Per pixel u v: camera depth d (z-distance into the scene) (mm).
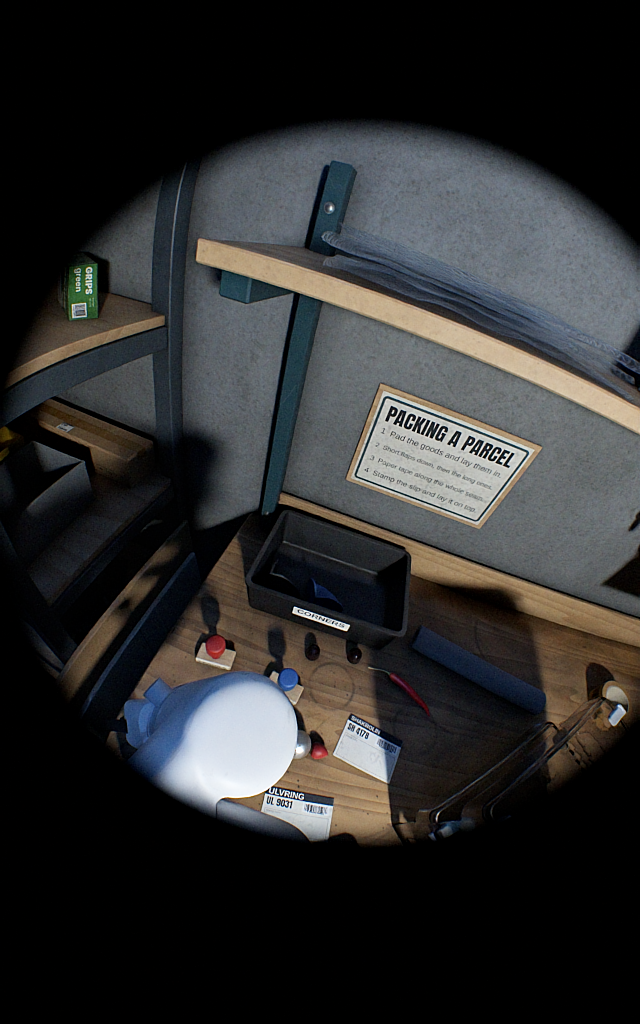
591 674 727
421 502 695
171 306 504
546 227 385
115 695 649
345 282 242
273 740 172
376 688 579
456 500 675
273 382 603
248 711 173
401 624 593
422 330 251
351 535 726
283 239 458
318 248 422
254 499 794
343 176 364
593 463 571
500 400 542
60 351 344
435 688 609
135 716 238
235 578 665
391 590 735
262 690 185
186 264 501
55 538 531
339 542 743
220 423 681
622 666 769
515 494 644
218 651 486
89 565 539
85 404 723
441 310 284
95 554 549
